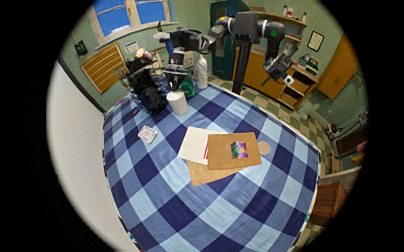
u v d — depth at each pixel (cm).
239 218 13.1
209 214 14.7
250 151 25.8
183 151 27.0
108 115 41.4
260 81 150.7
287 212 10.2
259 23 20.8
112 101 77.9
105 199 9.6
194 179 21.4
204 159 25.2
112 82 66.5
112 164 21.2
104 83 57.5
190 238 9.3
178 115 37.4
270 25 18.1
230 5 69.3
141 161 24.2
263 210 13.2
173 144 28.9
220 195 18.3
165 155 26.2
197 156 25.9
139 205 14.0
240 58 42.3
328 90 61.5
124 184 17.4
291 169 19.2
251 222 11.5
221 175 21.9
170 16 74.9
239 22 25.0
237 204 16.0
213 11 91.7
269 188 17.3
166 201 16.6
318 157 17.9
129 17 38.5
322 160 61.2
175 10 64.8
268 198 15.3
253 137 28.9
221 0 71.0
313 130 101.3
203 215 14.5
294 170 18.6
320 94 88.6
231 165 23.4
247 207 14.9
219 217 13.9
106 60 46.4
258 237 7.5
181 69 24.6
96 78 45.5
